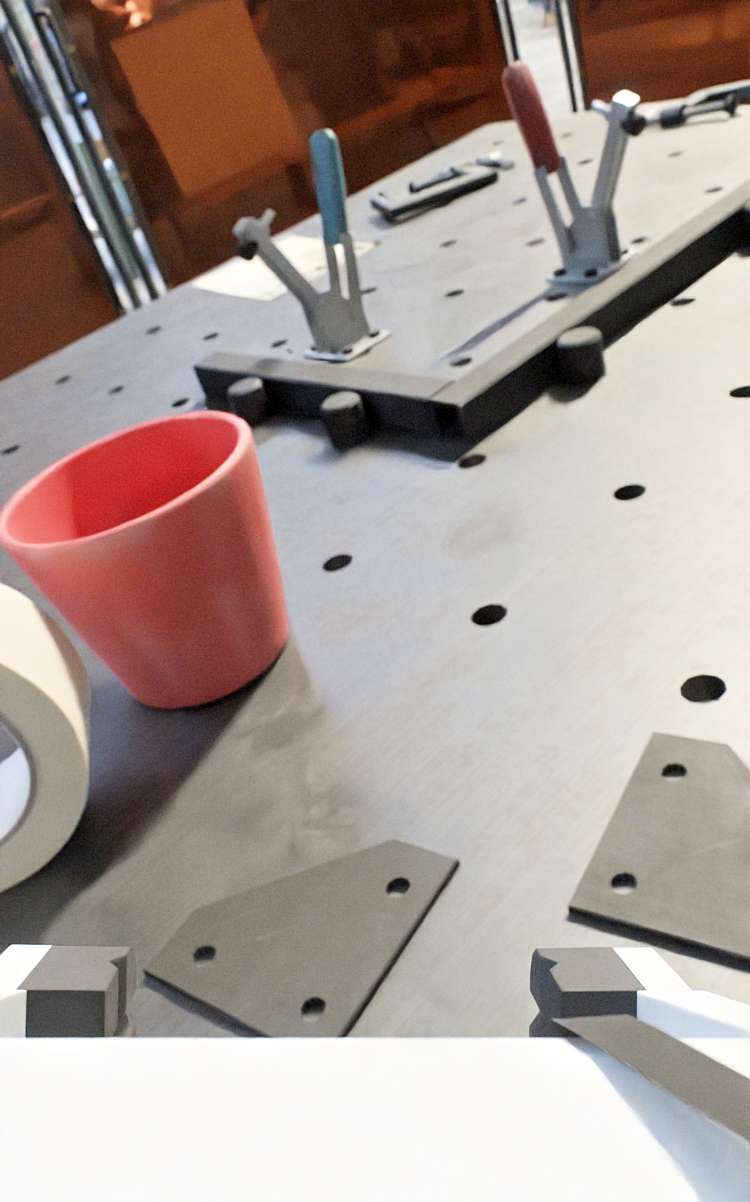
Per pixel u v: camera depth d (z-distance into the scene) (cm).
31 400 87.7
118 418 77.0
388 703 39.4
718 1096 5.9
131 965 12.0
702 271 66.5
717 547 41.4
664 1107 6.4
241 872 34.3
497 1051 7.2
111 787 40.2
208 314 93.7
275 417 67.6
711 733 33.2
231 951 31.2
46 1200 5.3
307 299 71.1
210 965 31.0
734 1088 6.1
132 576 37.6
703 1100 5.9
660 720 34.3
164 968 31.5
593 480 48.7
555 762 34.2
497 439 55.3
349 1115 6.3
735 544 41.2
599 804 32.1
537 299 71.3
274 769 38.2
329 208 70.6
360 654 42.6
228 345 84.0
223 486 38.1
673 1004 10.4
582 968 11.5
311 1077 6.7
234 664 41.9
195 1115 6.2
